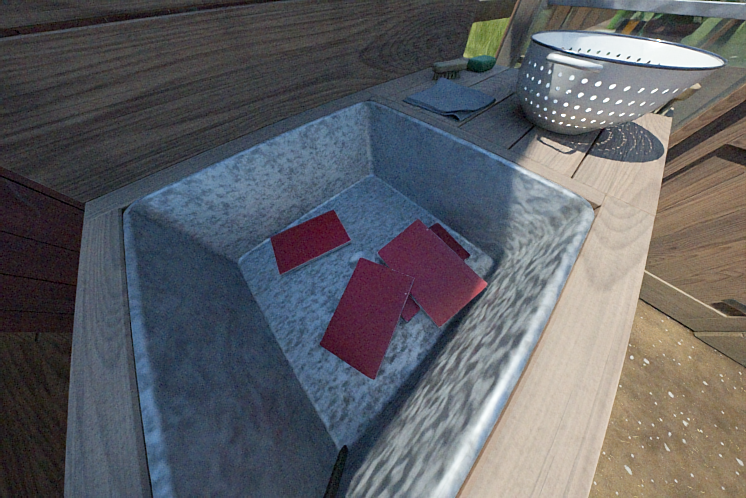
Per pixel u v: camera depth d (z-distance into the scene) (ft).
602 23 4.579
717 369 2.475
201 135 0.838
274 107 0.980
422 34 1.310
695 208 2.059
